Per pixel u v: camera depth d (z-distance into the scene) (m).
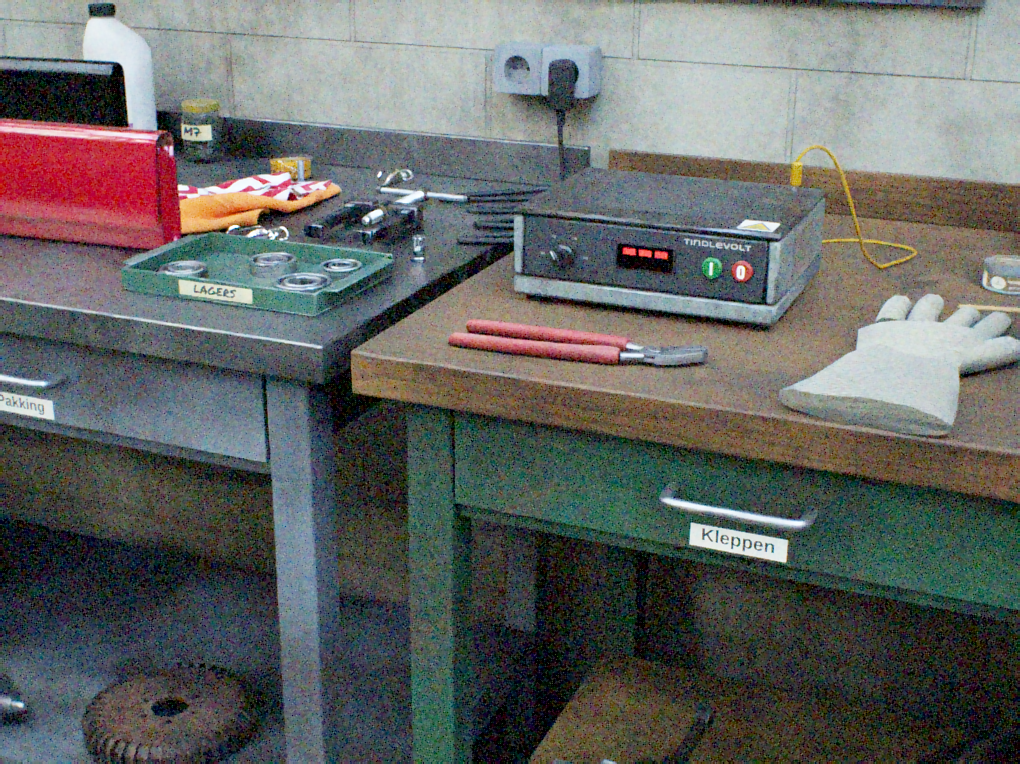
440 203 1.946
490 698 2.085
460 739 1.542
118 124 1.970
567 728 1.973
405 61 2.121
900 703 2.133
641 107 2.001
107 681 2.077
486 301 1.528
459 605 1.486
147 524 2.615
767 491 1.290
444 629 1.482
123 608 2.275
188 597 2.310
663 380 1.305
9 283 1.581
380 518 2.403
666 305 1.462
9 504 2.739
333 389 1.614
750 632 2.194
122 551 2.459
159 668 2.110
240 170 2.136
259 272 1.597
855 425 1.206
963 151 1.850
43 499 2.699
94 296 1.537
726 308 1.437
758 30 1.905
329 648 1.581
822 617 2.139
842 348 1.391
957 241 1.772
